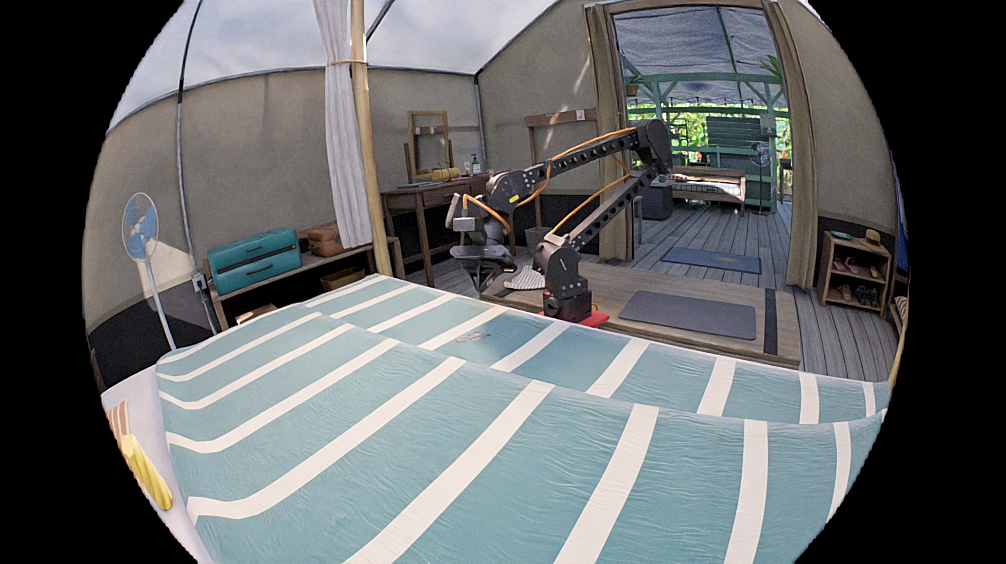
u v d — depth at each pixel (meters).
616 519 0.262
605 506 0.280
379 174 2.645
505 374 0.529
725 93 5.310
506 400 0.467
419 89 2.770
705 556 0.187
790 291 1.805
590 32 2.201
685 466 0.302
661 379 0.462
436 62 2.752
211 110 1.521
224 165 1.707
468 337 0.657
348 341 0.675
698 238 3.266
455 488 0.326
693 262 2.565
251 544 0.202
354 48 0.962
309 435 0.405
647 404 0.418
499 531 0.269
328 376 0.552
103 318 0.980
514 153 3.239
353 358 0.609
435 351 0.620
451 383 0.518
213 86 1.473
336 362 0.597
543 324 0.679
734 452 0.296
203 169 1.591
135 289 1.266
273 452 0.364
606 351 0.558
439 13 2.095
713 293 0.960
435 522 0.282
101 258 0.957
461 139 3.231
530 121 2.916
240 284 1.517
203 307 1.711
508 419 0.429
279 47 1.624
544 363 0.550
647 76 5.039
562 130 2.833
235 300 1.903
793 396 0.342
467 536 0.265
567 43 2.490
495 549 0.248
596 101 2.385
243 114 1.719
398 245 2.268
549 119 2.790
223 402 0.459
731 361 0.463
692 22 2.997
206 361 0.597
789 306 0.786
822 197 1.567
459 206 0.674
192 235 1.605
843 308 1.419
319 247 1.973
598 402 0.437
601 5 2.007
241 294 1.935
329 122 0.977
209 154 1.603
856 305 1.295
